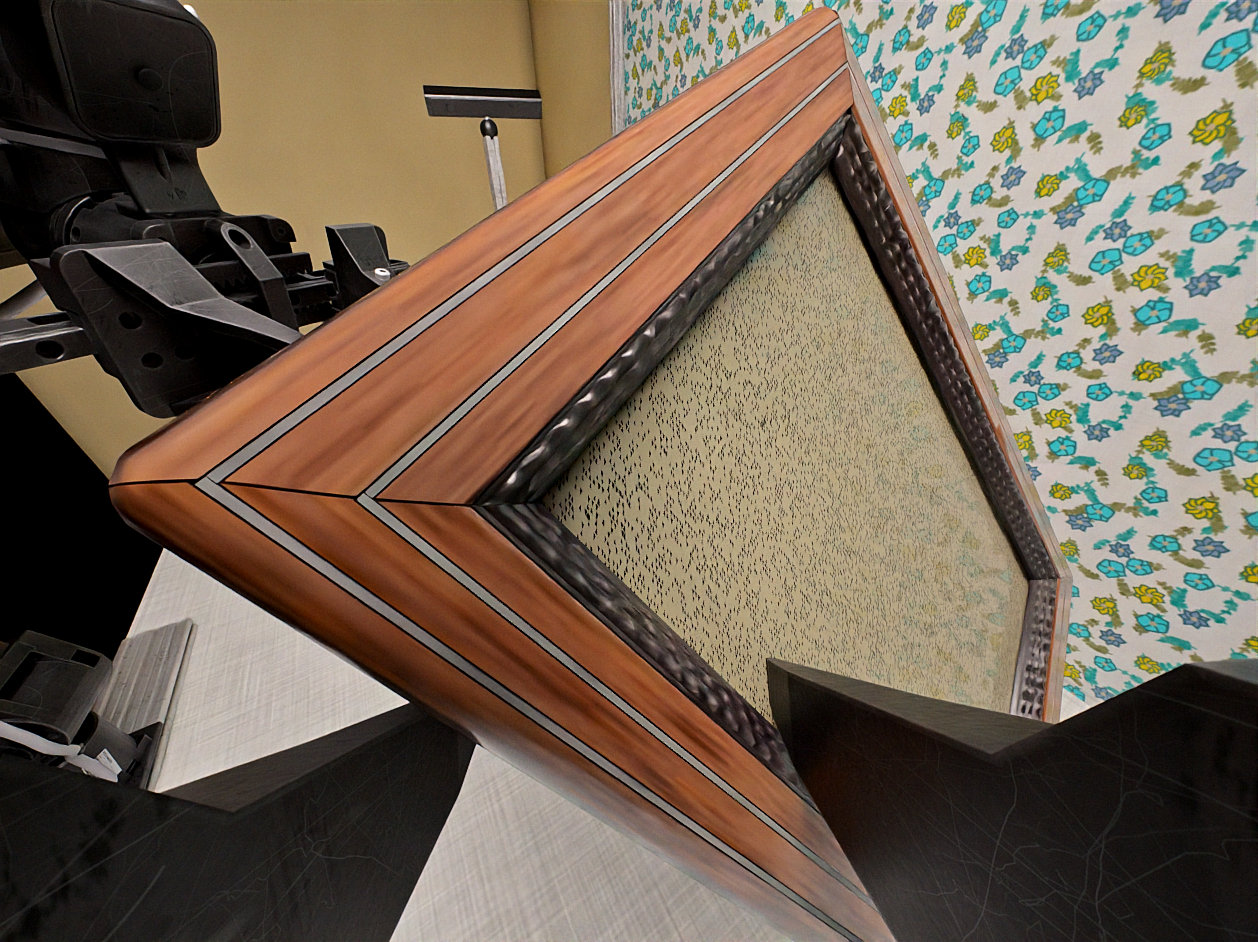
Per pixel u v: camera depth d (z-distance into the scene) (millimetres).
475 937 306
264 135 940
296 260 201
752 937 305
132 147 163
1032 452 413
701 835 69
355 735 62
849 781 66
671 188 78
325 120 977
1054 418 392
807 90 108
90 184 183
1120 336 342
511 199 1250
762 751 80
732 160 89
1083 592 412
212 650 493
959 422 166
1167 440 337
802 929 83
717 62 580
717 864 71
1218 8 266
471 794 377
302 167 994
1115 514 376
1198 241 298
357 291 209
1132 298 331
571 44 965
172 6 148
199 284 151
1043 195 355
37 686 304
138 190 169
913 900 55
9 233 192
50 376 943
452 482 52
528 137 1199
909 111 415
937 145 405
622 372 70
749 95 94
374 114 1015
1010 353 405
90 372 972
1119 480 367
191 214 179
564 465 67
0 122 167
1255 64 261
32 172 175
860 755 63
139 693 432
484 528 54
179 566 600
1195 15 273
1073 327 363
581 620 60
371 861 58
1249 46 261
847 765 67
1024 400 407
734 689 86
